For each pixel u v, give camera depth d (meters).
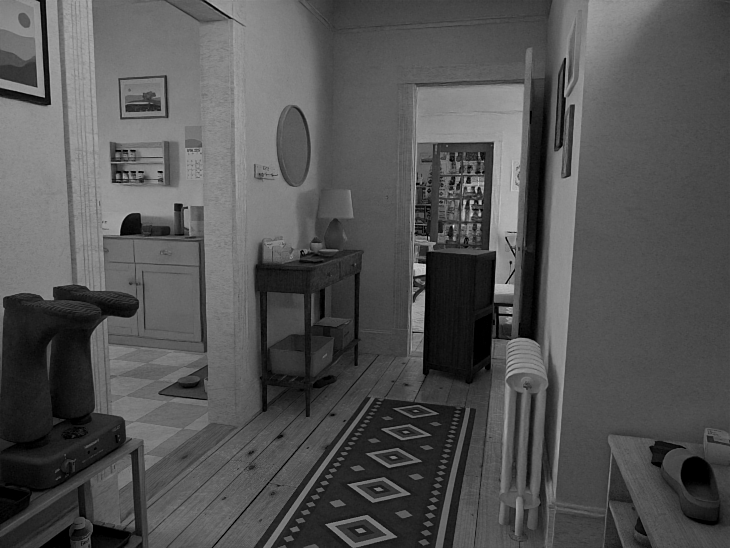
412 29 3.802
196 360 3.921
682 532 1.171
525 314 3.839
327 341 3.278
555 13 2.901
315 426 2.802
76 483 1.380
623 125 1.584
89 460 1.454
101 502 1.808
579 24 1.713
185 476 2.270
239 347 2.732
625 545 1.454
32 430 1.363
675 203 1.575
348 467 2.364
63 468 1.356
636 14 1.537
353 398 3.212
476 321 3.807
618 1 1.545
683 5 1.504
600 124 1.599
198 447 2.529
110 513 1.853
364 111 3.965
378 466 2.378
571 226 1.733
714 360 1.601
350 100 3.981
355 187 4.057
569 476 1.757
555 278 2.190
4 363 1.343
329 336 3.527
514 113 7.321
